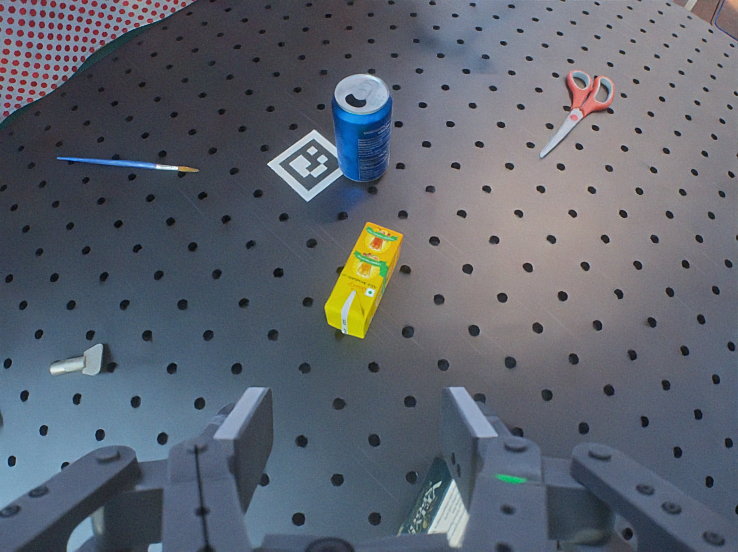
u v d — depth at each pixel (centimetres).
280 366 40.1
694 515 5.8
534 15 62.5
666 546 5.5
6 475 35.3
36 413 37.9
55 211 47.7
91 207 47.8
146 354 40.5
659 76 57.3
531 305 42.5
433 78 55.8
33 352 40.5
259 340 41.2
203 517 5.5
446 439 12.1
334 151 50.6
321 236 45.8
